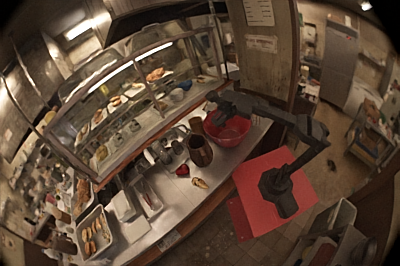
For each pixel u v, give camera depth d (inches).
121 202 26.10
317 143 9.91
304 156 13.96
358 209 14.99
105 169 25.37
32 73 14.08
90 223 25.00
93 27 22.56
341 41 26.59
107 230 22.52
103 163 27.43
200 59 31.97
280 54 23.44
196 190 26.07
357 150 33.40
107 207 28.51
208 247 45.22
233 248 42.03
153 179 30.82
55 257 13.26
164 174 30.91
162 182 29.58
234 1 19.48
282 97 32.07
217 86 36.41
